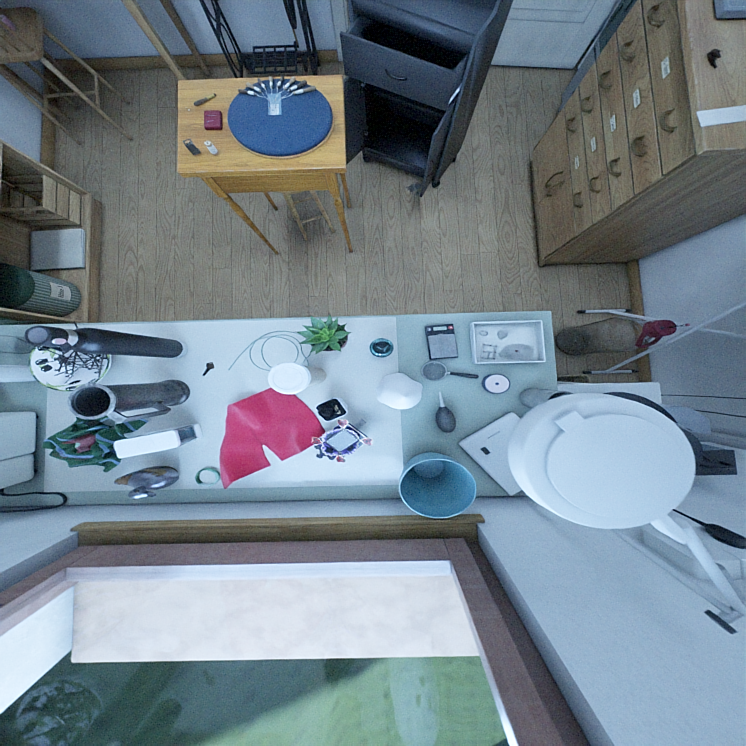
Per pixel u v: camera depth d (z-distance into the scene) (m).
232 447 0.621
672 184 0.877
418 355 0.651
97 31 1.506
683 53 0.761
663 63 0.827
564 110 1.264
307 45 1.396
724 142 0.721
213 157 0.902
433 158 1.253
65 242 1.492
